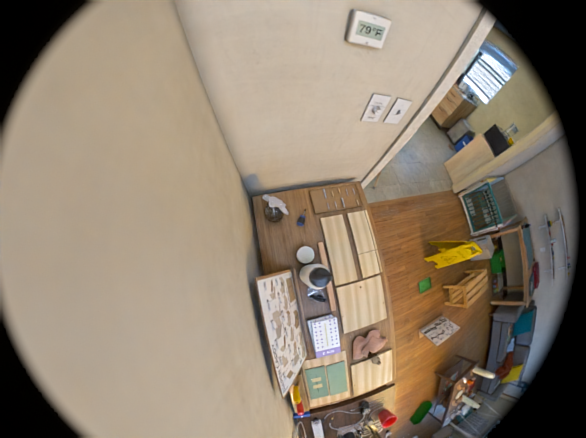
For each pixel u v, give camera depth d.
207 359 0.141
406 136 0.522
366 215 0.795
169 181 0.155
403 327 1.260
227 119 0.391
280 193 0.841
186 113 0.198
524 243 0.699
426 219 1.578
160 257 0.123
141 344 0.070
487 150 0.987
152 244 0.116
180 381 0.085
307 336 0.633
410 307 1.316
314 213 0.813
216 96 0.312
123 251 0.082
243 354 0.255
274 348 0.415
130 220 0.093
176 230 0.159
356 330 0.655
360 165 0.757
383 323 0.658
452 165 1.663
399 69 0.255
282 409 0.380
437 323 1.185
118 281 0.071
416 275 1.407
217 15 0.129
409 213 1.597
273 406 0.300
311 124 0.466
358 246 0.753
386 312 0.673
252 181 0.751
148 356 0.070
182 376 0.091
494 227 1.078
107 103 0.059
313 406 0.527
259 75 0.283
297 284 0.698
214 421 0.087
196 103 0.237
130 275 0.083
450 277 1.375
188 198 0.199
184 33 0.141
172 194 0.160
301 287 0.719
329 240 0.761
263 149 0.551
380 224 1.562
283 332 0.497
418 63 0.220
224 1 0.105
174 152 0.168
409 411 0.861
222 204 0.357
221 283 0.260
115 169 0.079
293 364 0.480
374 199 1.637
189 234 0.188
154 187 0.128
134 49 0.062
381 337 0.631
